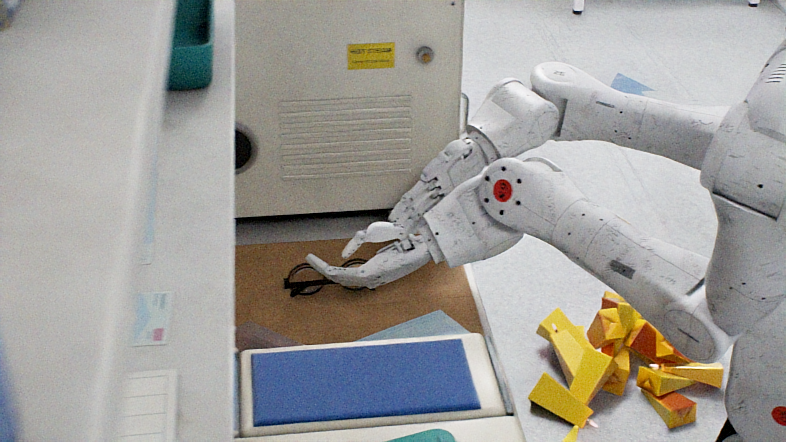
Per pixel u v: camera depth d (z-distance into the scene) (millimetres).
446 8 1597
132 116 299
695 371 2785
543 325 2896
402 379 1199
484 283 3211
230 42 1103
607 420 2721
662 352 2801
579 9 4978
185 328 709
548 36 4776
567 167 3798
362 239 1441
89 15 361
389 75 1641
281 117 1653
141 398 647
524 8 5052
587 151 3896
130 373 666
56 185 268
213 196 849
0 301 228
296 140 1679
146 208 287
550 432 2684
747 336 1363
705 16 4984
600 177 3741
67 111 302
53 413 199
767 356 1361
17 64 328
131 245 254
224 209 833
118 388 221
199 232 806
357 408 1159
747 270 1146
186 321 716
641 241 1338
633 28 4858
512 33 4802
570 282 3218
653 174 3760
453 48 1631
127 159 279
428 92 1664
